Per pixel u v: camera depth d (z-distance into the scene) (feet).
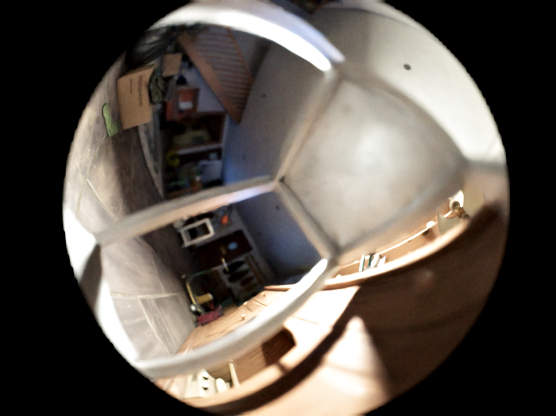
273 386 0.259
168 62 2.391
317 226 1.354
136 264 1.256
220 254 13.239
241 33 3.994
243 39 4.668
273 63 5.494
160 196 4.892
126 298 0.525
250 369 1.038
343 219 1.124
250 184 1.347
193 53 2.951
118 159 1.132
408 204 0.670
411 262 0.661
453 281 0.220
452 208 0.847
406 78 1.846
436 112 1.656
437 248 0.486
